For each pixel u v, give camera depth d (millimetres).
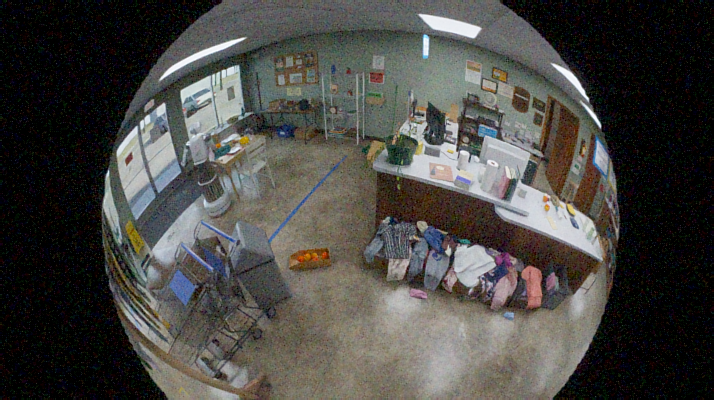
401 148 1966
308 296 2201
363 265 2480
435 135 2485
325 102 4478
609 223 2056
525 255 2130
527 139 3122
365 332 1937
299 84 4335
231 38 1287
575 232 1594
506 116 3127
